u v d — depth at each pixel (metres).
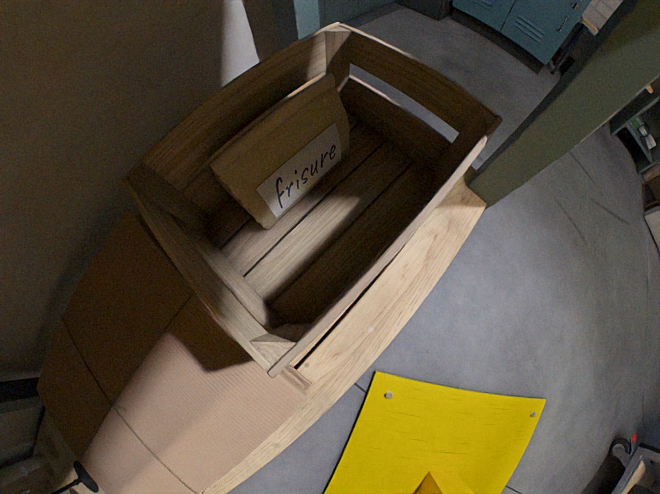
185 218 0.334
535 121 0.209
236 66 0.436
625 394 0.399
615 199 0.599
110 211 0.429
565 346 0.513
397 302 0.376
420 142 0.364
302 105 0.276
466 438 0.479
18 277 0.266
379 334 0.367
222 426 0.290
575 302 0.539
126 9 0.175
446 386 0.532
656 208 0.454
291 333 0.243
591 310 0.524
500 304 0.565
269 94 0.305
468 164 0.206
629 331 0.469
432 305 0.580
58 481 0.343
